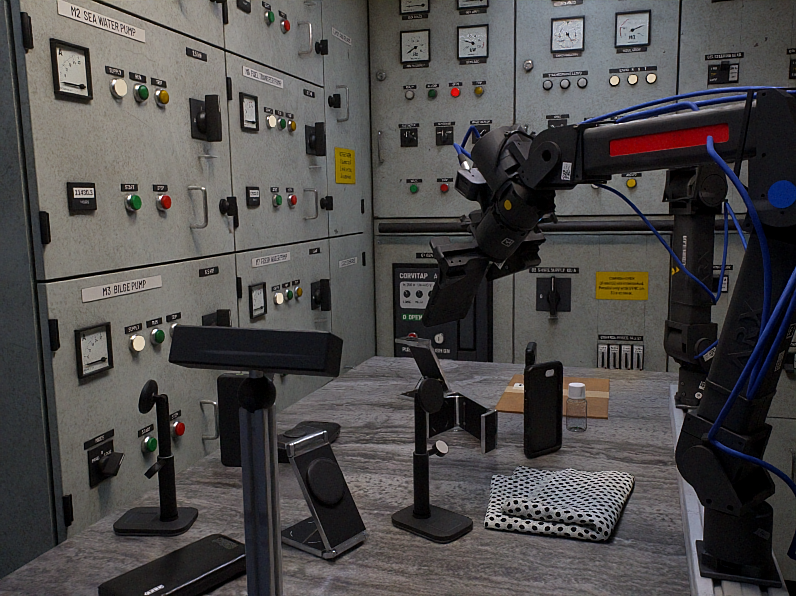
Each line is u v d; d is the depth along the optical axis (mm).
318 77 1938
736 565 722
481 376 1701
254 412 524
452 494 1030
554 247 2274
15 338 1032
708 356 1247
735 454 693
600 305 2261
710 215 1230
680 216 1248
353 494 1036
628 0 2121
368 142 2361
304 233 1867
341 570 826
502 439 1258
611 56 2153
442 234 2372
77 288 1068
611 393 1537
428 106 2317
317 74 1931
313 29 1899
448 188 2328
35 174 989
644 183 2176
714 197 1208
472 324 2345
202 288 1398
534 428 1174
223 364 518
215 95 1358
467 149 2303
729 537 714
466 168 974
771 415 2173
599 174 799
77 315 1069
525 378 1147
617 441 1239
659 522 933
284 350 505
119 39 1150
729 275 2151
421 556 854
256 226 1609
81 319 1078
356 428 1333
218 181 1448
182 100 1321
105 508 1140
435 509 960
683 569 817
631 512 963
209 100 1362
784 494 2192
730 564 724
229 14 1479
